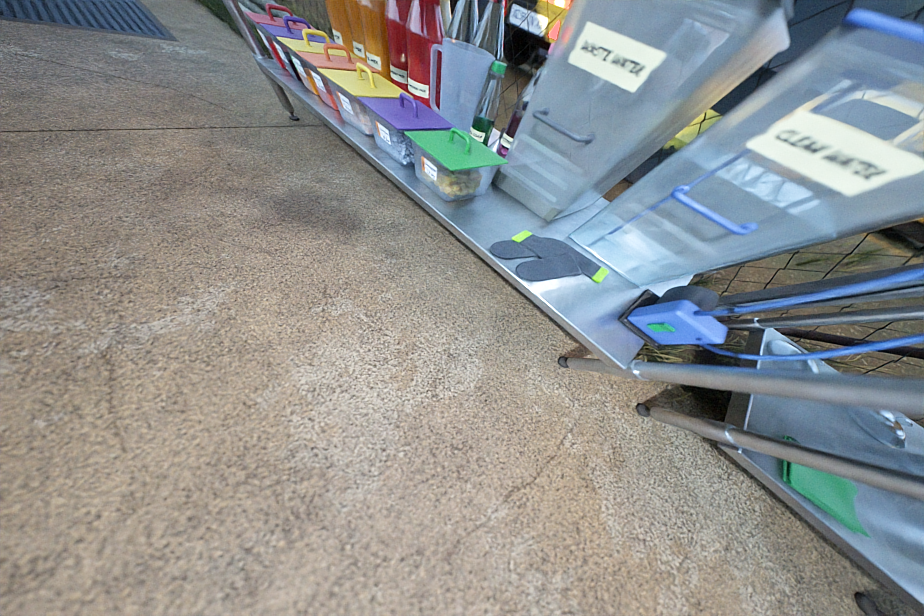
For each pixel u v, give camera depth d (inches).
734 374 8.89
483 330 20.17
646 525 14.77
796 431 15.05
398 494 12.84
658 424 19.00
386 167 18.87
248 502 11.38
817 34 27.16
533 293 14.83
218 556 10.27
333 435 13.63
